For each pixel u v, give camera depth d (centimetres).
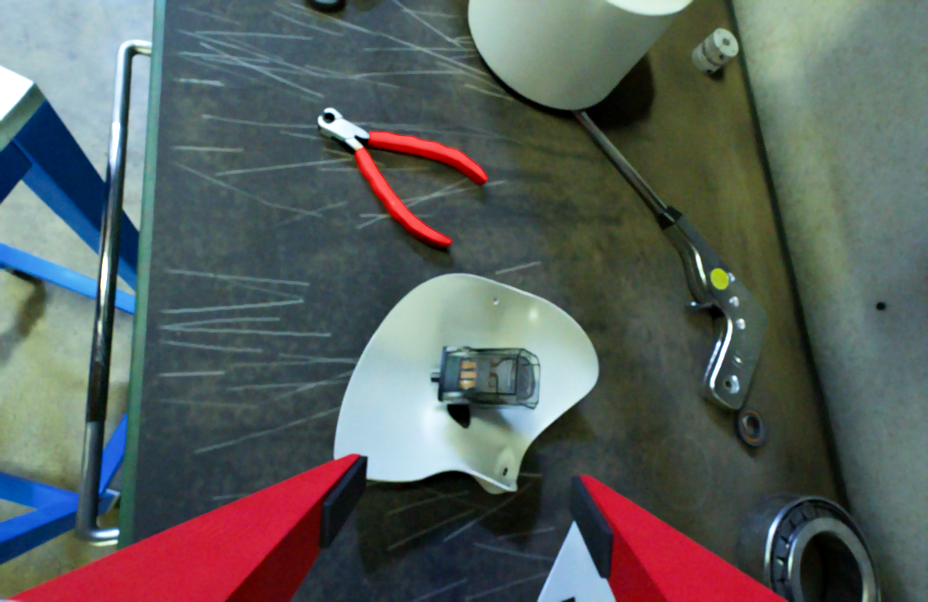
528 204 40.8
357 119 37.1
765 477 43.1
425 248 36.7
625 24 34.8
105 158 116.5
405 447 31.2
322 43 37.5
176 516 27.7
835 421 48.1
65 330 106.2
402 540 31.5
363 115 37.4
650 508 38.4
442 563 32.1
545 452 36.4
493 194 39.8
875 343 45.0
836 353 48.0
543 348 36.0
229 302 31.1
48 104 31.6
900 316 43.2
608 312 41.2
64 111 115.8
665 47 51.5
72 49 119.5
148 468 27.7
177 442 28.5
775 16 54.1
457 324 34.1
